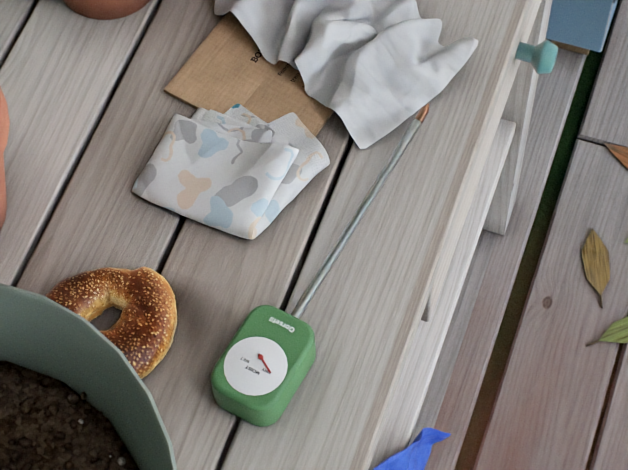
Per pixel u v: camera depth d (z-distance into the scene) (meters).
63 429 0.914
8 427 0.915
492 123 1.209
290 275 1.042
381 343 1.012
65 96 1.127
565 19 2.106
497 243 2.033
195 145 1.075
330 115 1.108
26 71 1.141
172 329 1.005
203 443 0.978
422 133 1.100
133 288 1.014
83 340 0.890
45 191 1.084
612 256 2.016
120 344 0.985
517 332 1.963
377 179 1.057
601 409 1.905
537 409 1.904
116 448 0.908
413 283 1.035
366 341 1.013
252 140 1.074
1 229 1.068
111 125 1.112
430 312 1.158
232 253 1.052
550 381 1.923
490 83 1.122
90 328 0.879
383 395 0.992
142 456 0.888
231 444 0.978
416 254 1.047
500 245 2.031
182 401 0.994
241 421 0.986
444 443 1.884
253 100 1.115
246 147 1.066
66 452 0.907
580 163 2.095
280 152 1.051
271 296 1.033
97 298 1.012
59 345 0.909
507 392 1.917
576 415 1.898
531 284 2.001
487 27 1.150
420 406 1.611
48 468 0.902
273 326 0.982
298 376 0.979
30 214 1.074
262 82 1.123
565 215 2.052
